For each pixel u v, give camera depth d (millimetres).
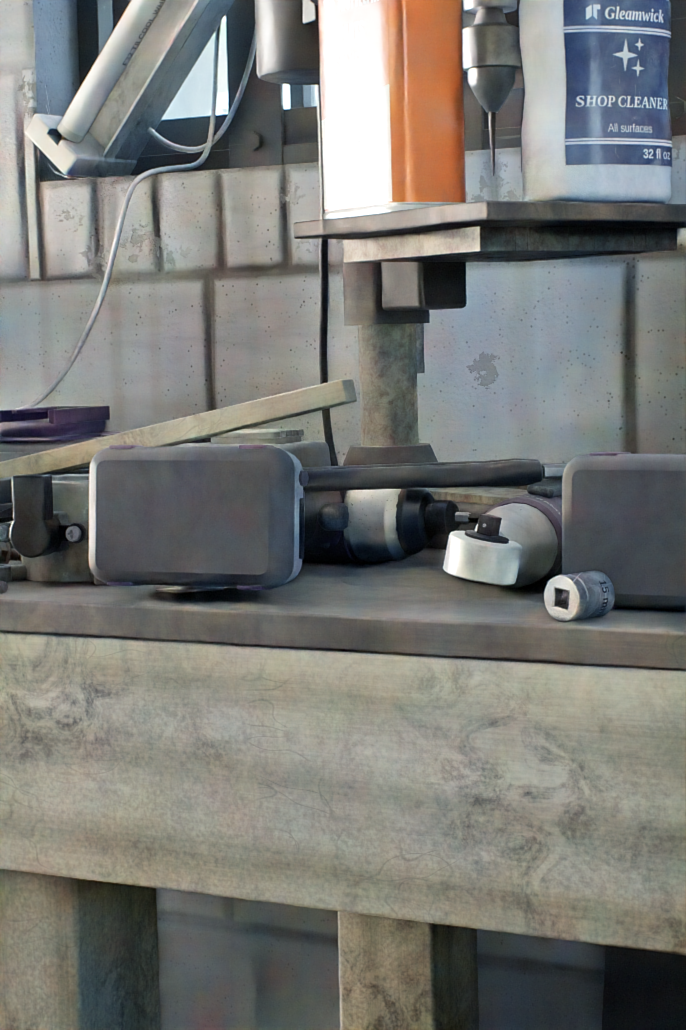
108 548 1147
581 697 1005
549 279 1701
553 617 1023
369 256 1450
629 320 1674
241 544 1112
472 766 1037
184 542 1126
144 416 1905
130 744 1137
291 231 1814
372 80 1355
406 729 1053
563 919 1020
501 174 1713
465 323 1741
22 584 1241
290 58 1604
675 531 1038
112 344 1915
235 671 1100
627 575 1051
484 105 1451
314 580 1222
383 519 1273
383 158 1350
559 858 1019
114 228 1903
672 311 1652
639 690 990
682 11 1702
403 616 1056
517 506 1132
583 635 1002
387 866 1066
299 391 1382
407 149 1341
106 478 1147
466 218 1273
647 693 989
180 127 1952
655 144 1335
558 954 1751
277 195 1817
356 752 1069
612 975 1709
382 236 1434
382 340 1570
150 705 1129
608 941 1010
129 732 1137
